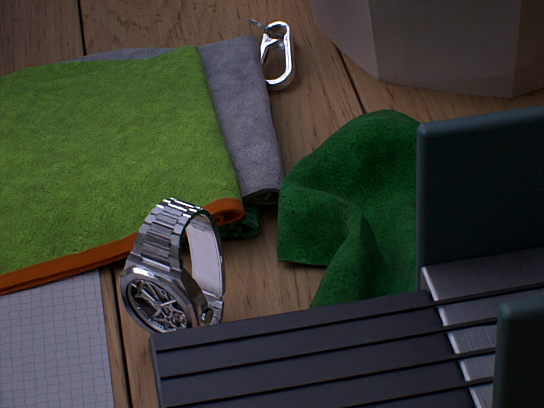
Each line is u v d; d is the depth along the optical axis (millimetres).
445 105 731
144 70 727
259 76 722
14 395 578
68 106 706
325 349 458
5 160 672
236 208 635
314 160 652
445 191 473
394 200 649
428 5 702
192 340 467
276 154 672
